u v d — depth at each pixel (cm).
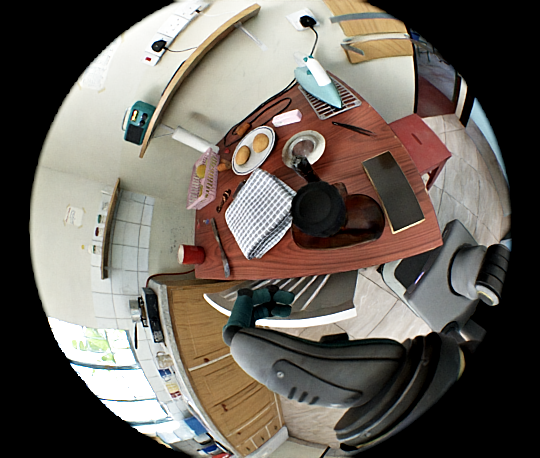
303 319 20.5
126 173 66.6
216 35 11.1
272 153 40.2
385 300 65.0
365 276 77.3
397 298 60.1
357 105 24.0
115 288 58.3
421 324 42.2
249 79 38.0
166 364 39.2
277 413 65.9
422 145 31.2
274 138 38.1
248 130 51.4
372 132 22.3
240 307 8.7
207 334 66.1
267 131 41.2
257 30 16.2
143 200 95.5
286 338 5.2
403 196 17.9
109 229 61.6
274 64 31.9
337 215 6.7
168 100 30.4
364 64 24.7
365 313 71.0
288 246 32.1
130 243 79.6
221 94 42.7
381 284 69.4
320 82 22.8
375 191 22.2
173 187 101.6
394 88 30.2
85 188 44.6
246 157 44.0
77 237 36.8
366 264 21.6
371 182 22.3
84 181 42.9
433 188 51.9
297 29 15.2
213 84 36.9
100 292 45.5
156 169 76.1
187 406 42.5
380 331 60.4
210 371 54.9
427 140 28.9
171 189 103.5
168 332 47.0
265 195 30.5
